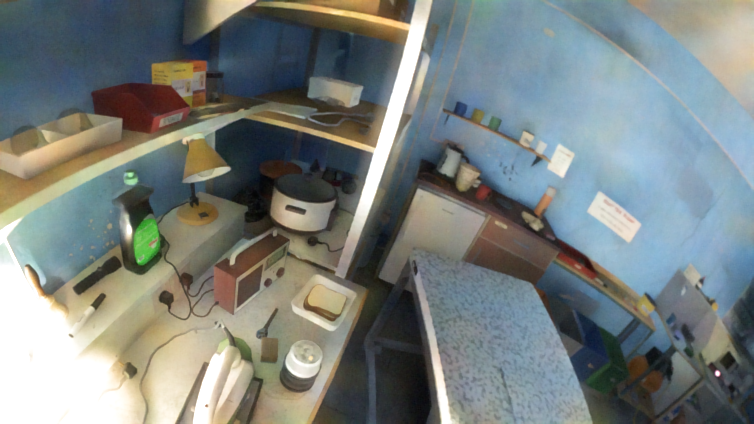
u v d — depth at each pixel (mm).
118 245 875
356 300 1023
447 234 1925
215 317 914
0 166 405
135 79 639
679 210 1033
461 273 1333
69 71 482
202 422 565
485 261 1896
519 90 1440
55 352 616
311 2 625
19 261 601
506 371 952
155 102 587
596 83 1045
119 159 459
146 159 823
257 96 1113
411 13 1455
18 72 391
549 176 1680
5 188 367
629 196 1332
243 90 1055
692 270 1074
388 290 2404
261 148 1417
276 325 917
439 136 1960
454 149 1749
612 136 1191
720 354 857
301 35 1189
